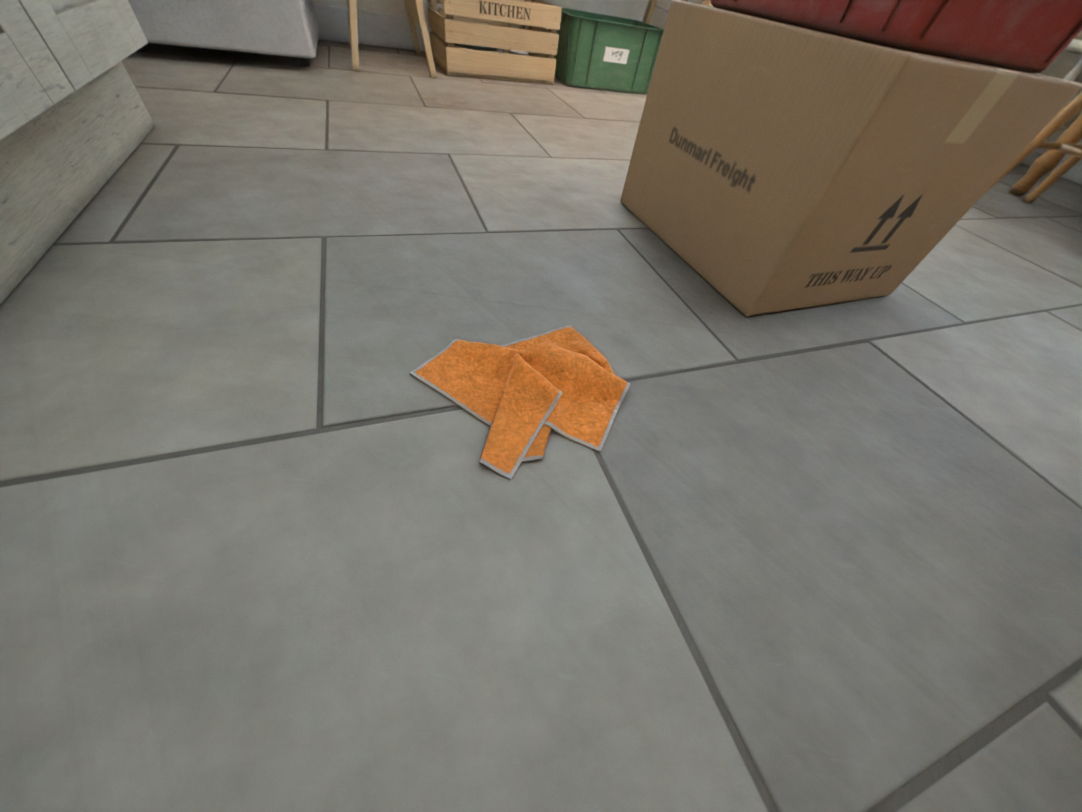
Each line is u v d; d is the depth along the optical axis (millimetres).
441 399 486
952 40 482
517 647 323
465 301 627
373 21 1829
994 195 1553
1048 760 320
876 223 636
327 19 1778
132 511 354
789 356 647
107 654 286
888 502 473
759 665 337
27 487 356
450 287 648
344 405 460
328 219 743
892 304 818
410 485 406
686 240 801
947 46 486
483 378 516
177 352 481
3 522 334
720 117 672
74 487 361
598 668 321
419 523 381
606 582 367
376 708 286
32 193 564
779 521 435
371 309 583
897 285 818
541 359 526
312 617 318
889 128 501
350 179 872
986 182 661
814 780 291
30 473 363
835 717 319
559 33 1837
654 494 437
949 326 789
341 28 1813
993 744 322
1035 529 475
